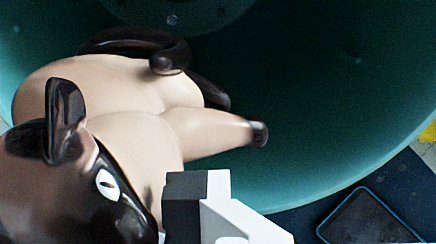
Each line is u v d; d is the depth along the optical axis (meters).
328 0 0.486
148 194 0.136
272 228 0.107
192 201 0.121
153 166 0.142
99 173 0.115
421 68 0.372
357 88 0.411
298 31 0.500
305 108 0.432
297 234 0.637
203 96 0.215
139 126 0.151
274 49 0.505
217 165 0.388
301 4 0.508
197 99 0.199
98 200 0.112
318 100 0.431
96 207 0.112
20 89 0.165
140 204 0.120
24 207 0.113
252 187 0.363
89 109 0.157
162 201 0.121
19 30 0.367
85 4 0.490
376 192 0.642
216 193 0.123
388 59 0.403
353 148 0.369
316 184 0.354
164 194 0.124
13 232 0.115
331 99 0.422
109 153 0.121
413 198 0.656
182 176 0.132
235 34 0.532
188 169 0.377
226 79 0.499
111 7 0.510
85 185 0.113
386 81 0.393
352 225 0.637
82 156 0.115
